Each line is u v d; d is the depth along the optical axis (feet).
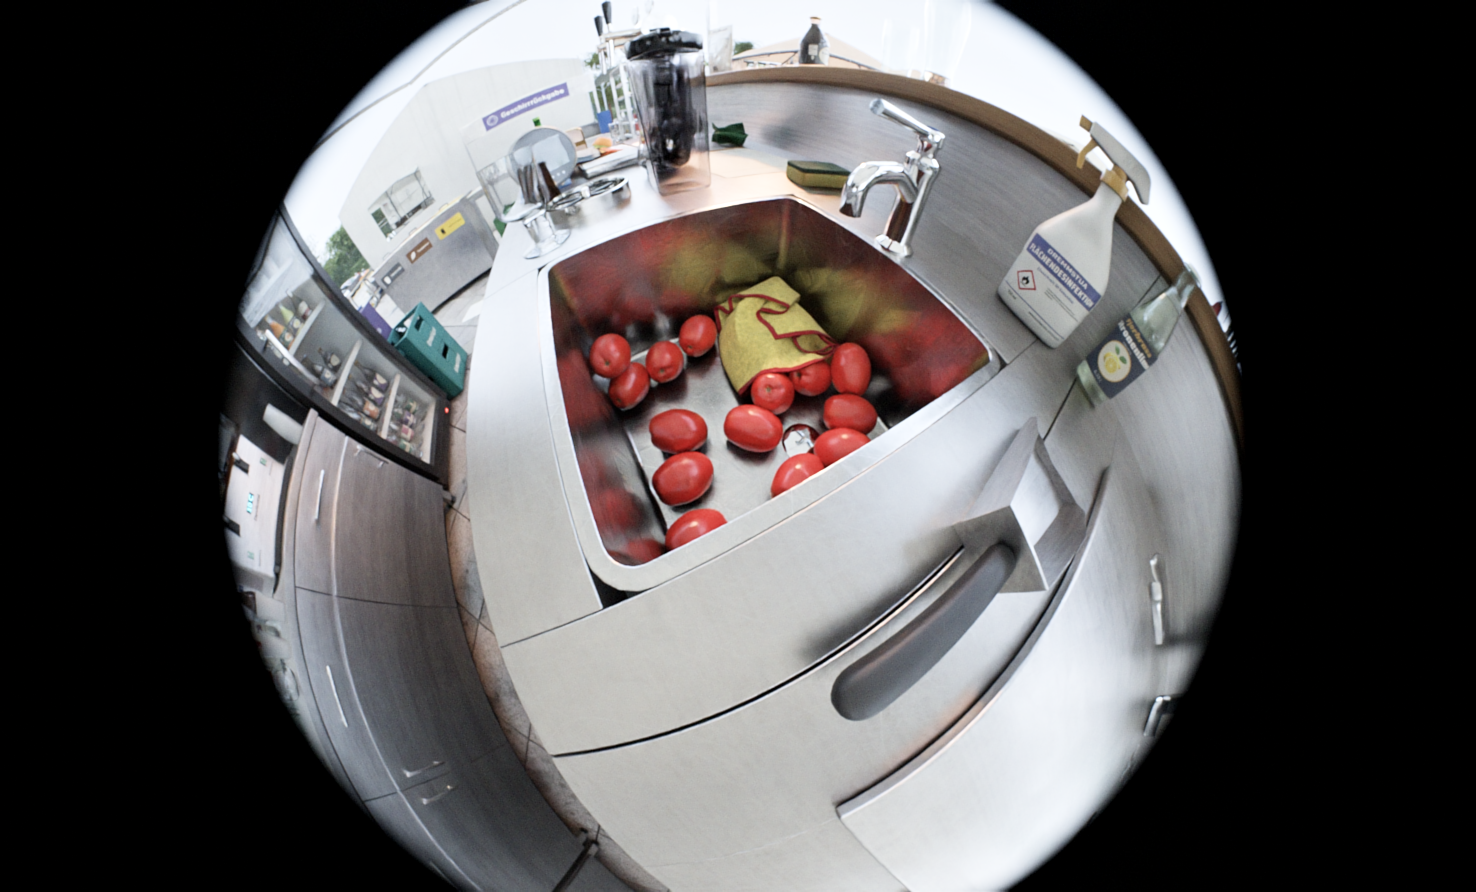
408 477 2.448
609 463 0.737
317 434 0.913
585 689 0.333
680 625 0.383
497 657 2.535
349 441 1.446
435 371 3.598
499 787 1.061
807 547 0.427
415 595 1.847
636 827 0.207
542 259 0.843
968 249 0.894
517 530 0.439
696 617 0.388
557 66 3.339
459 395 4.350
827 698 0.328
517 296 0.745
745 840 0.201
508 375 0.593
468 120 3.269
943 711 0.289
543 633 0.369
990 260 0.879
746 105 1.449
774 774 0.272
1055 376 0.583
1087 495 0.416
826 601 0.392
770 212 1.044
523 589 0.396
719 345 1.396
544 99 3.354
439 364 3.654
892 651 0.260
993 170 0.557
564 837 1.009
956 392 0.543
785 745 0.297
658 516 1.086
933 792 0.185
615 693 0.334
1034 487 0.439
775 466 1.178
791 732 0.307
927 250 0.829
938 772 0.206
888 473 0.472
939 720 0.282
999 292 0.721
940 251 0.839
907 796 0.194
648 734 0.306
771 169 1.217
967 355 0.694
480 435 0.525
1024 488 0.440
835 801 0.235
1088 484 0.428
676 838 0.200
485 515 0.449
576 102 5.511
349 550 1.109
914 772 0.220
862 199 0.557
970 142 0.543
